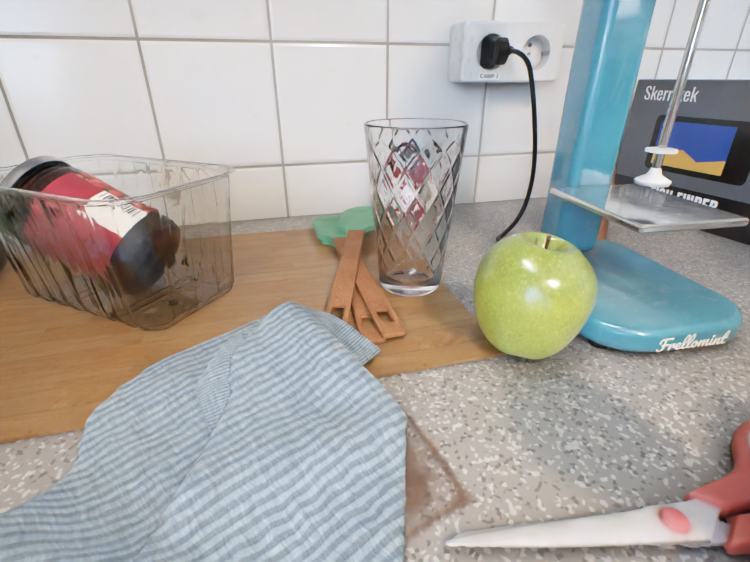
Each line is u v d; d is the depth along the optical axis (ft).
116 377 0.858
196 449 0.684
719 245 1.554
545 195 2.175
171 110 1.581
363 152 1.836
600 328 0.937
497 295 0.833
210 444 0.653
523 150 2.032
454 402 0.806
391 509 0.587
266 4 1.516
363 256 1.436
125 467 0.645
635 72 1.073
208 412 0.726
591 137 1.126
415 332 1.009
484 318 0.885
